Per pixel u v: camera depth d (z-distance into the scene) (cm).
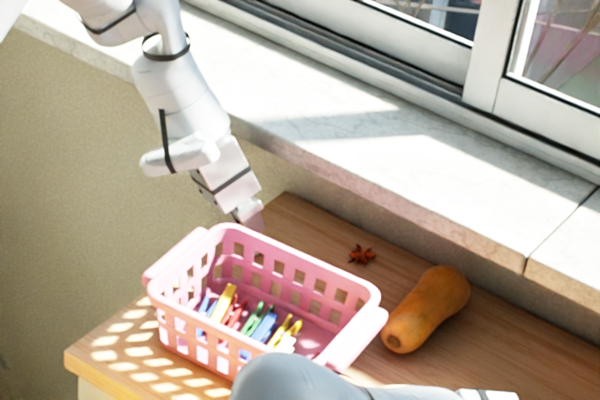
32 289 215.2
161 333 144.1
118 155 187.0
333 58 165.1
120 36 138.6
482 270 156.9
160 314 142.9
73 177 195.4
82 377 142.4
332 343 135.4
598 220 145.2
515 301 156.1
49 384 225.3
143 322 147.0
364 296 143.8
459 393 94.4
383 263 159.5
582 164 150.6
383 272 158.1
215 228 148.8
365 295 143.6
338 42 168.1
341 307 146.3
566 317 152.7
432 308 146.8
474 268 157.5
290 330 145.9
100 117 185.5
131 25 137.7
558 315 153.2
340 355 134.4
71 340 215.3
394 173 148.7
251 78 162.0
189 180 180.5
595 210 146.7
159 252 191.5
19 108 195.4
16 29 187.5
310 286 147.3
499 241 140.5
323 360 133.3
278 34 168.6
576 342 151.4
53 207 201.7
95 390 143.9
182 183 181.6
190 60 142.7
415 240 161.0
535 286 153.3
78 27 167.8
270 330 146.6
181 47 140.7
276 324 147.6
